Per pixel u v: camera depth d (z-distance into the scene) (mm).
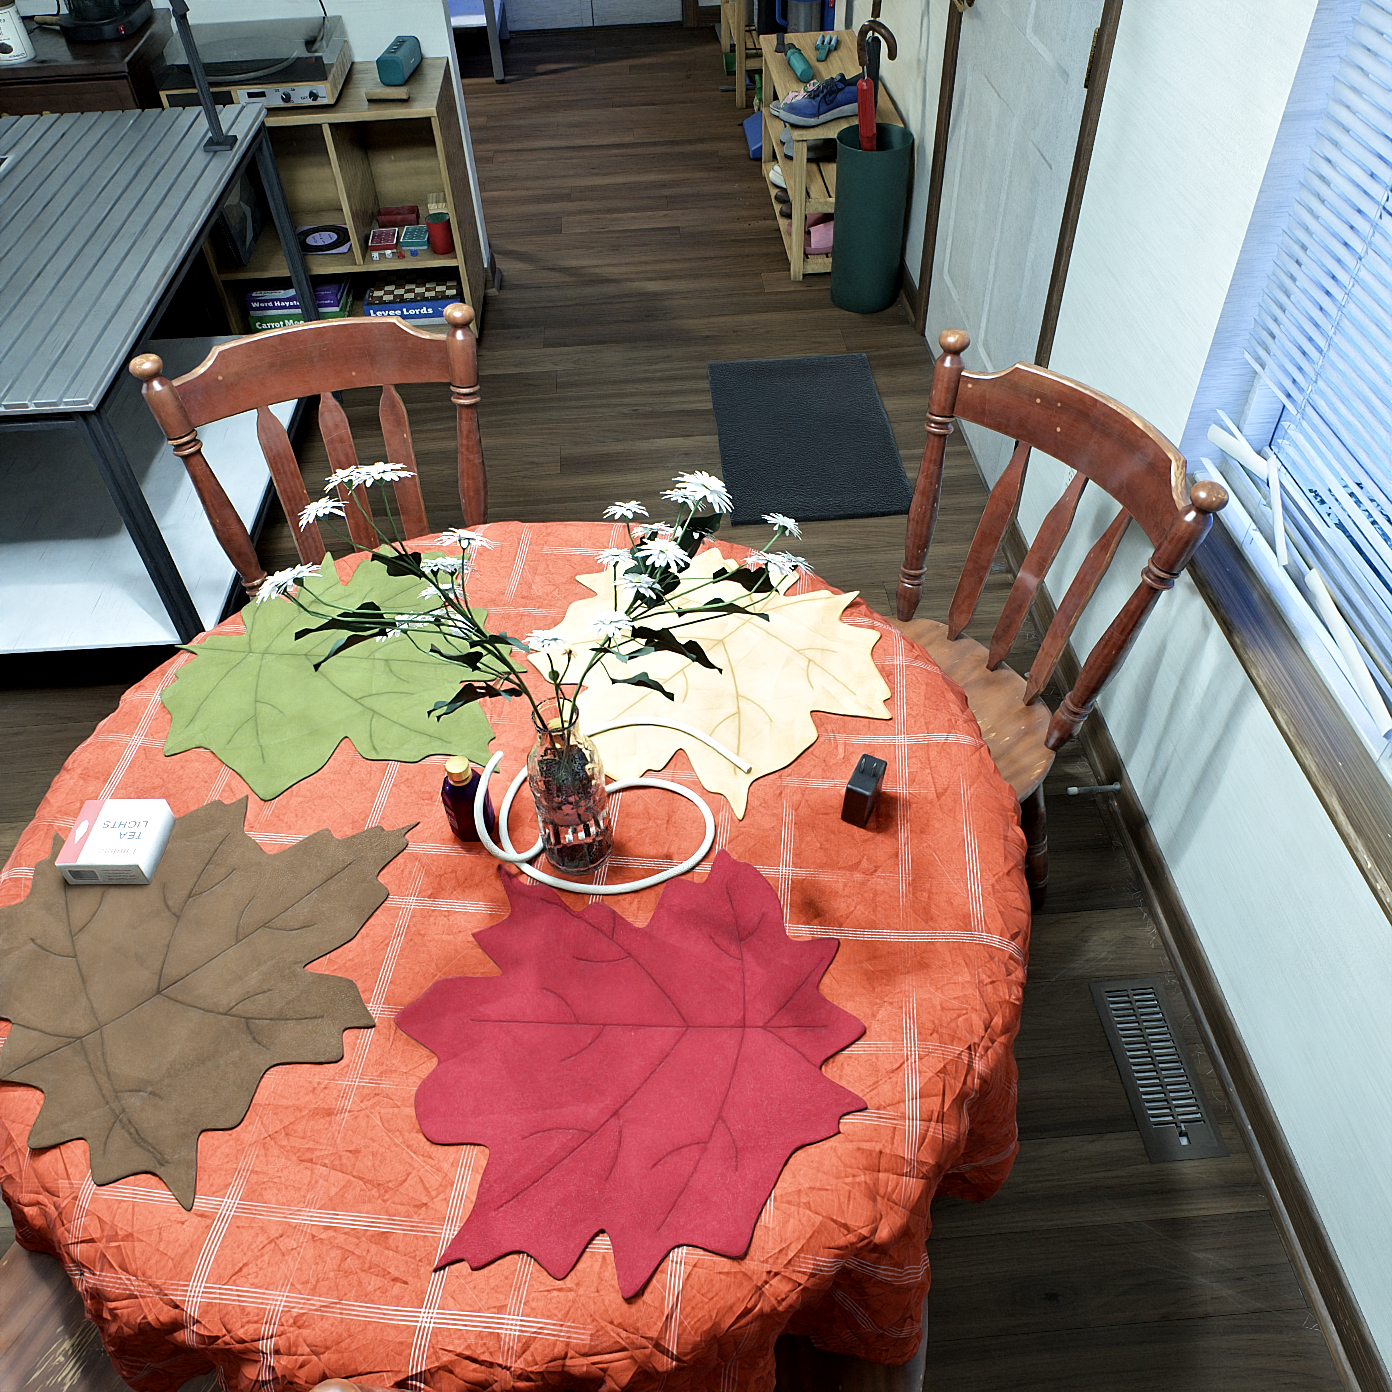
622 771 1284
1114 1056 1828
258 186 3381
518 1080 1035
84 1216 959
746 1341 916
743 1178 964
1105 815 2162
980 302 2822
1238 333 1687
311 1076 1048
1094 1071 1814
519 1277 918
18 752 2364
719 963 1111
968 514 2813
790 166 3708
